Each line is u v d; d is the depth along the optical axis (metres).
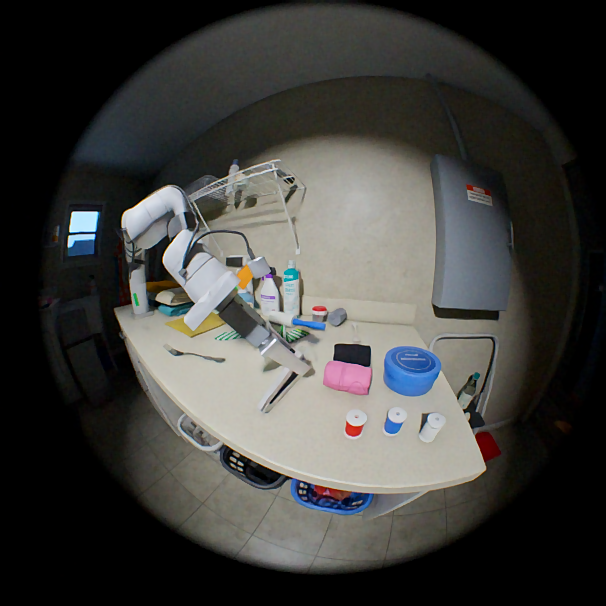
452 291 0.491
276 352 0.245
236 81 0.417
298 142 0.656
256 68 0.351
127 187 0.891
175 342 0.365
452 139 0.443
